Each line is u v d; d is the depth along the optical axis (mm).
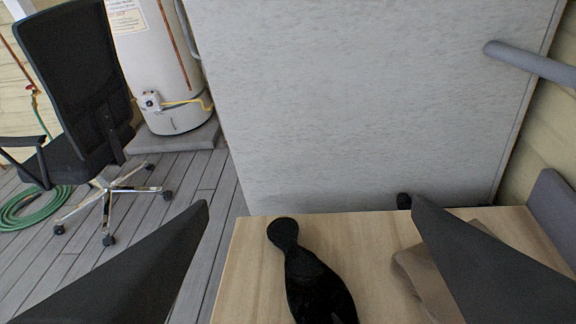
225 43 490
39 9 1960
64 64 1311
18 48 2011
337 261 496
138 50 2042
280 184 669
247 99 548
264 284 484
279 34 474
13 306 1548
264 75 517
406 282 447
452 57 474
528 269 81
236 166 647
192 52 560
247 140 604
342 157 610
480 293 83
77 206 1900
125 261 93
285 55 494
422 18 444
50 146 1762
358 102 534
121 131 1801
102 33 1488
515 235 485
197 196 1982
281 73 513
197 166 2235
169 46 2107
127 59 2093
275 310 450
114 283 83
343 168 627
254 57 500
